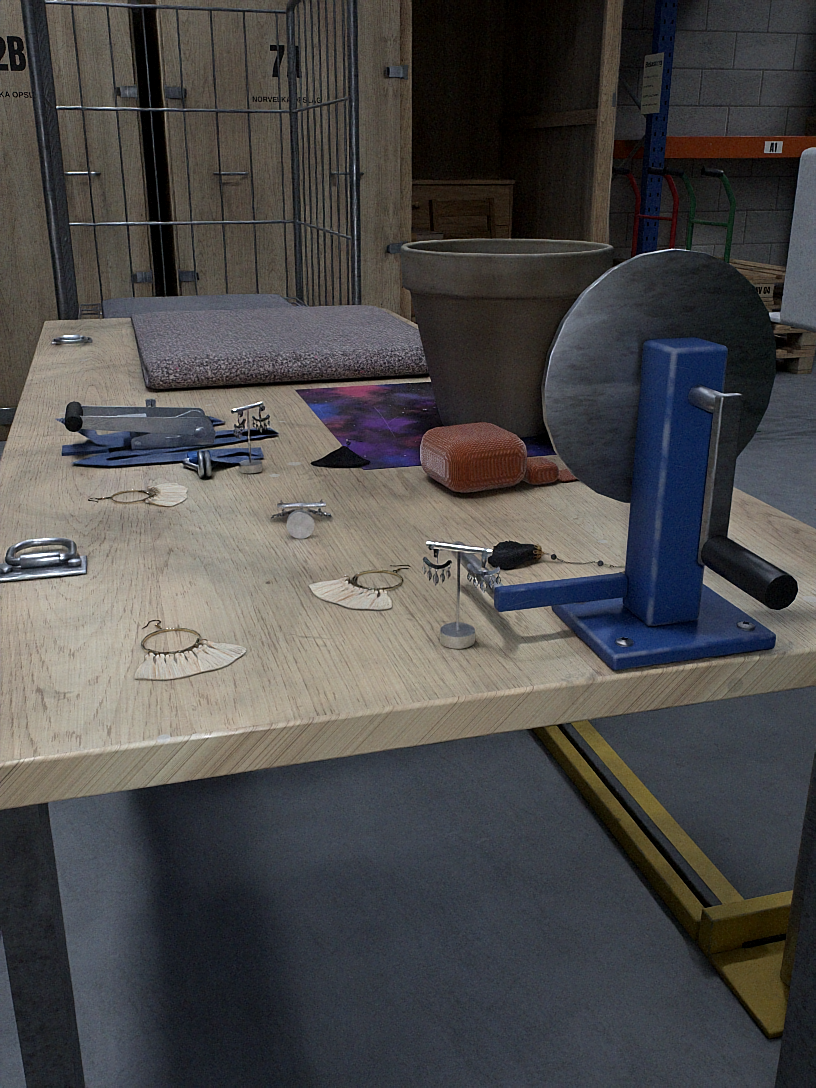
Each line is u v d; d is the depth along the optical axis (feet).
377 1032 4.861
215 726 1.940
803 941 2.885
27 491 3.315
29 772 1.841
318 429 4.079
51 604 2.473
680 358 2.050
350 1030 4.872
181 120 14.266
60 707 2.008
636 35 20.686
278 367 4.855
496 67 19.919
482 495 3.275
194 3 13.840
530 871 5.952
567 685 2.102
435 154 20.149
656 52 17.140
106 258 14.591
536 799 6.620
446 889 5.806
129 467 3.574
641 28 20.667
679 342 2.110
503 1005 5.015
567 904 5.690
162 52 13.968
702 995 5.078
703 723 7.229
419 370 5.027
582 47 16.743
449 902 5.705
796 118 22.211
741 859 5.829
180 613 2.423
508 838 6.240
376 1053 4.748
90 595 2.524
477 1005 5.015
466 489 3.252
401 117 15.092
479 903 5.697
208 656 2.198
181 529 2.974
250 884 5.847
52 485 3.376
